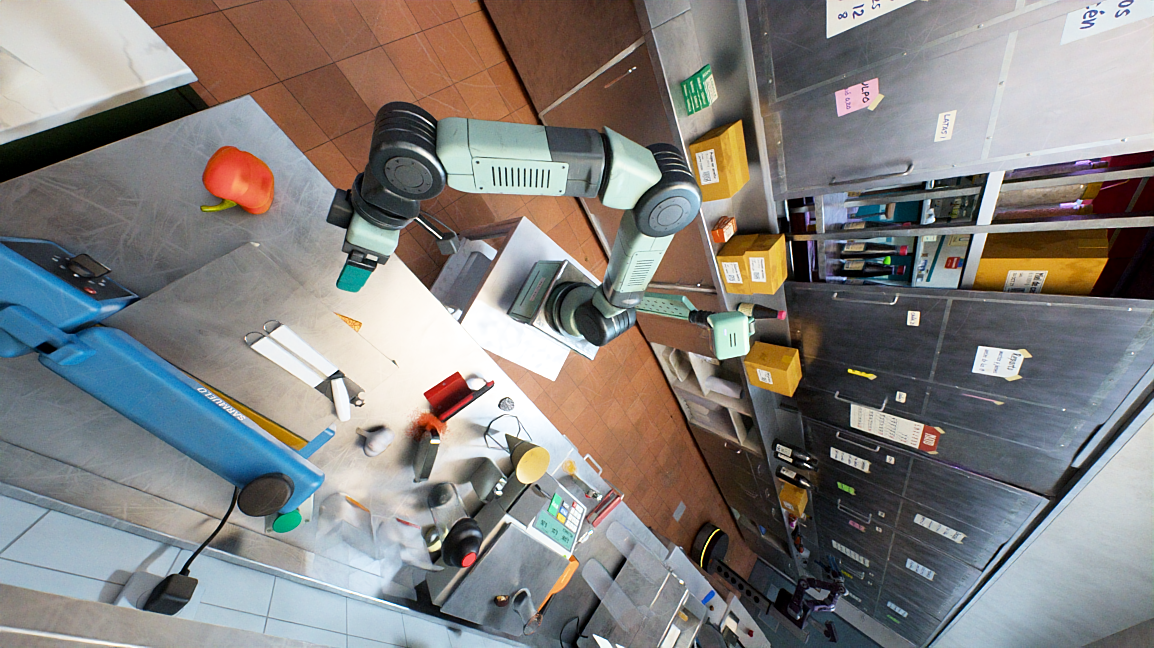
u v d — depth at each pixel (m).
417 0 1.284
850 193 2.651
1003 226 0.927
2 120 0.368
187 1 0.938
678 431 3.220
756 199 1.357
